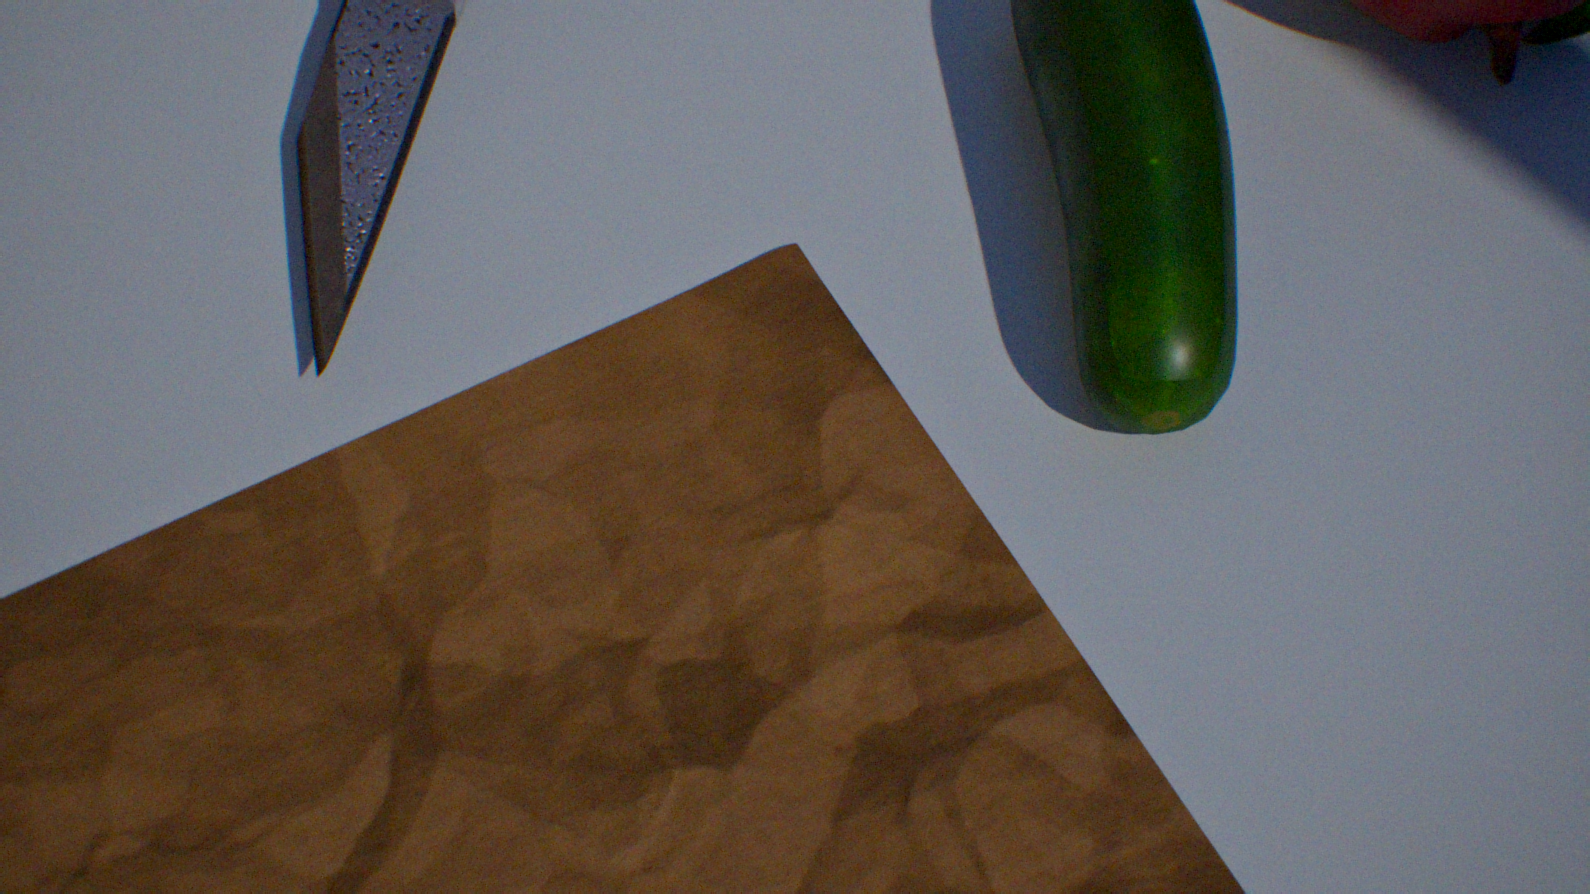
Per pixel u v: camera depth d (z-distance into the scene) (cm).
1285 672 80.5
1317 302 86.5
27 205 88.6
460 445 84.2
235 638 81.1
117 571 82.2
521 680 80.4
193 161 89.4
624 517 82.9
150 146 89.7
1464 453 83.9
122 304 86.8
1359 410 84.7
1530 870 77.6
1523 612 81.4
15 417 84.9
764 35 91.6
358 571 82.1
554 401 84.9
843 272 87.2
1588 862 77.7
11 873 77.7
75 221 88.3
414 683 80.4
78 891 77.4
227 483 83.7
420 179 89.0
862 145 89.5
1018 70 90.9
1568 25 91.0
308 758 79.3
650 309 86.4
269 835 78.2
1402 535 82.6
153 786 78.9
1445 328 86.1
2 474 83.9
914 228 88.0
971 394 85.0
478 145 89.6
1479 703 80.0
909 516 82.8
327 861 77.8
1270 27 91.6
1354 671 80.5
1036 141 89.5
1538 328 86.0
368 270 87.3
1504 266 87.1
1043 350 85.8
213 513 83.1
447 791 78.8
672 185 88.8
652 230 88.0
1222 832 78.2
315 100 89.0
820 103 90.3
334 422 84.7
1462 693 80.2
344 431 84.6
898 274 87.1
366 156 87.7
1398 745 79.4
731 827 78.2
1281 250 87.5
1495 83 90.5
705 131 89.8
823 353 85.5
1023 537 82.7
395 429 84.4
